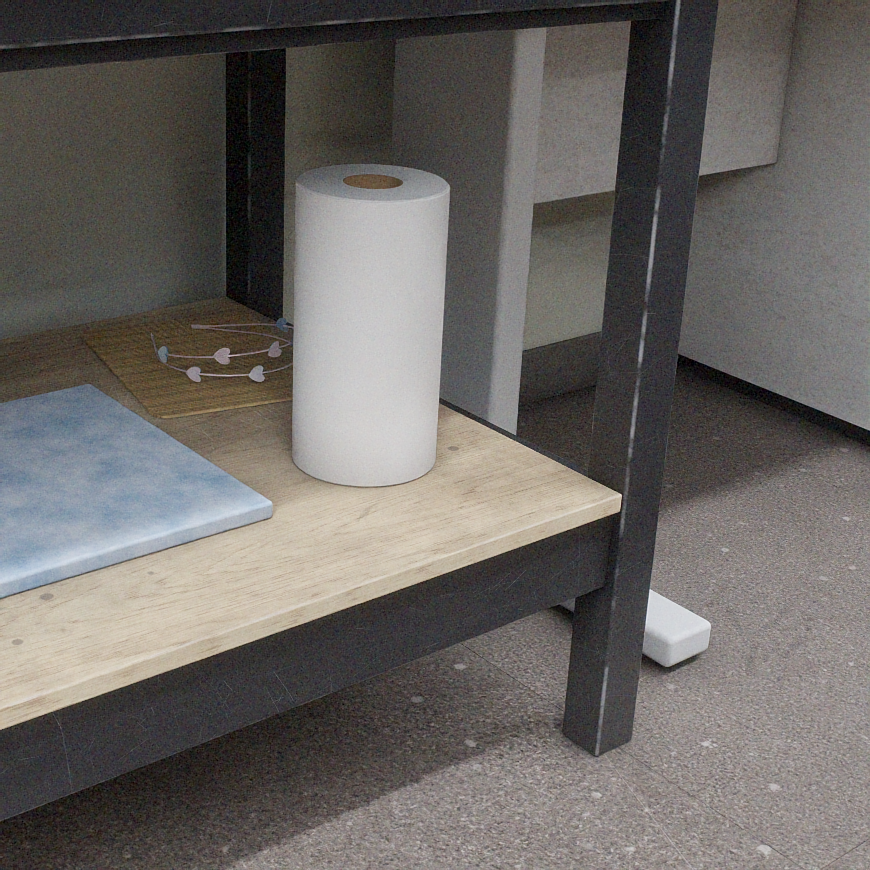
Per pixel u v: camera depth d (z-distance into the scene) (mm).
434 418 1197
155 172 1545
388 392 1149
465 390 1561
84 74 1459
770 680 1415
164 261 1588
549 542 1167
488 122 1444
